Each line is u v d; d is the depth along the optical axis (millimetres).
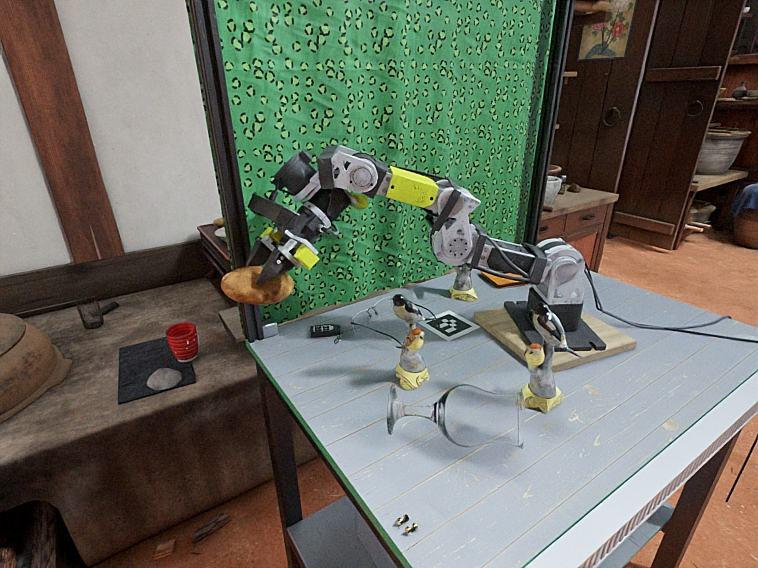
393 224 967
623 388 687
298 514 1044
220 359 1329
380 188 679
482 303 961
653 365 740
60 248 1599
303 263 636
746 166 3539
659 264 3044
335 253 920
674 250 3284
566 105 2602
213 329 1495
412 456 571
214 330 1489
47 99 1415
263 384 861
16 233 1513
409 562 445
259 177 770
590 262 2518
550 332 606
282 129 765
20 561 1213
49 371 1249
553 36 1010
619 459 559
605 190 2538
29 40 1343
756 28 3276
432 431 611
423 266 1072
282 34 712
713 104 2772
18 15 1311
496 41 950
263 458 1391
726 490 1371
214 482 1319
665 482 529
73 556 1223
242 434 1311
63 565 1186
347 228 908
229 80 688
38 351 1229
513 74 1006
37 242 1555
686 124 2924
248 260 723
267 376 815
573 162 2656
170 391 1193
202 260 1879
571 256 742
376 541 913
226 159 695
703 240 3471
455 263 740
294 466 979
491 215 1138
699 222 3567
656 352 775
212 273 1849
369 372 740
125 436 1114
